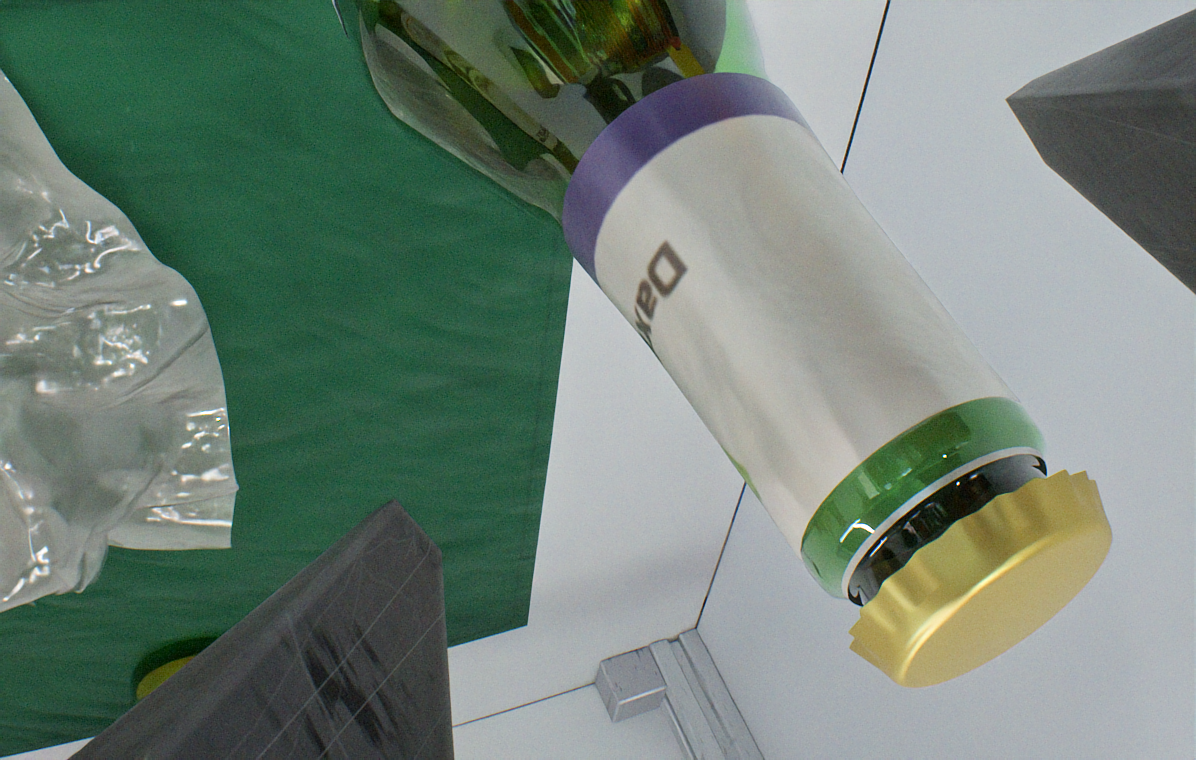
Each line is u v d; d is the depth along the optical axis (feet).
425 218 1.390
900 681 0.305
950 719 1.489
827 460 0.329
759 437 0.356
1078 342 1.196
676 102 0.451
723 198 0.410
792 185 0.411
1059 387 1.233
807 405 0.343
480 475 1.746
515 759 2.223
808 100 1.529
